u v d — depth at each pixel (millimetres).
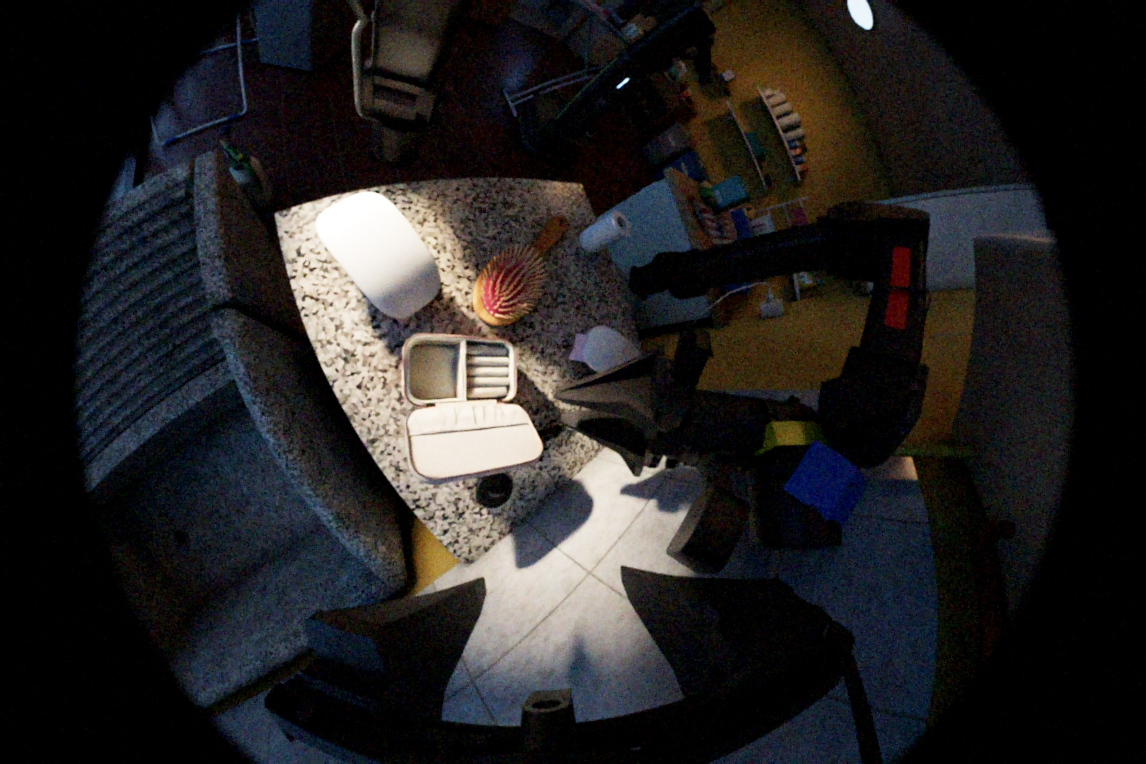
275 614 132
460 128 964
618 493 293
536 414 318
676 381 136
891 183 886
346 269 140
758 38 821
